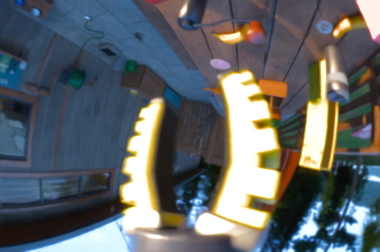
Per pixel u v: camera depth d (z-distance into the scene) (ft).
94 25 5.376
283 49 1.568
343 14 0.635
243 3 1.106
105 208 9.840
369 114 1.900
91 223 7.421
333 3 0.611
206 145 14.834
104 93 9.059
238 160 0.178
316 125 1.426
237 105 0.223
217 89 3.624
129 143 12.406
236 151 0.188
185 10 0.875
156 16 2.844
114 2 3.913
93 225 7.422
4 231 2.035
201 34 1.798
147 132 0.295
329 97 1.162
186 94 15.132
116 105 10.273
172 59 8.077
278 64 1.937
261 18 1.221
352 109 2.681
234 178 0.168
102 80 8.657
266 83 2.531
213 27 1.601
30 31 3.502
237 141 0.193
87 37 6.520
